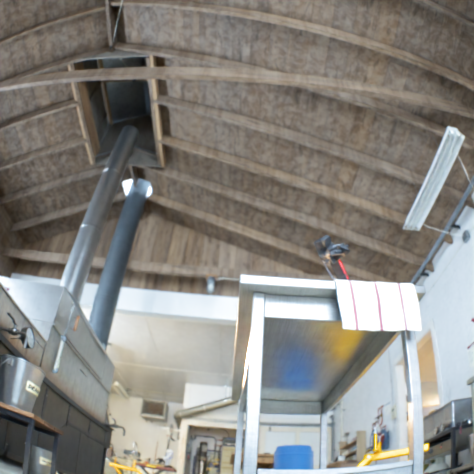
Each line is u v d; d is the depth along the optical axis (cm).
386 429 519.6
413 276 494.0
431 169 318.1
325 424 232.9
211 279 511.1
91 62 469.0
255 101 407.1
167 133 496.4
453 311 389.1
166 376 854.4
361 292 132.2
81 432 291.9
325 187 448.6
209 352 718.3
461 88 292.2
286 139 410.1
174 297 548.2
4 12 309.0
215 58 381.6
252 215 544.5
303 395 233.0
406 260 459.8
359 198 440.3
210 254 601.2
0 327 179.2
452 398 352.1
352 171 420.1
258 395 114.5
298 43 336.8
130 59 519.0
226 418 831.8
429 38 273.6
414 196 405.4
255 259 598.6
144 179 587.5
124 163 482.2
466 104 300.8
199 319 536.5
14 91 400.0
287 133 409.8
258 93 398.0
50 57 390.6
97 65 494.2
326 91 348.4
